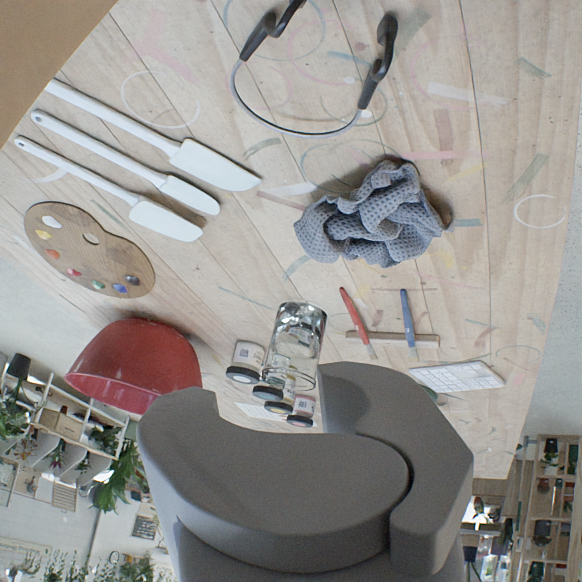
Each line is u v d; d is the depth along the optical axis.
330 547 0.097
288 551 0.098
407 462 0.119
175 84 0.472
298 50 0.409
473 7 0.329
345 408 0.178
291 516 0.102
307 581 0.097
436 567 0.092
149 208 0.648
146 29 0.415
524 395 0.999
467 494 0.109
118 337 0.983
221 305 0.908
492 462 1.626
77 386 1.086
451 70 0.388
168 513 0.133
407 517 0.096
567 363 2.655
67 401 6.238
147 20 0.406
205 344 1.109
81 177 0.627
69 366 5.247
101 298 1.009
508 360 0.861
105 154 0.577
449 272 0.659
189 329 1.050
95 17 0.187
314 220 0.545
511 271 0.622
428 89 0.413
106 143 0.573
